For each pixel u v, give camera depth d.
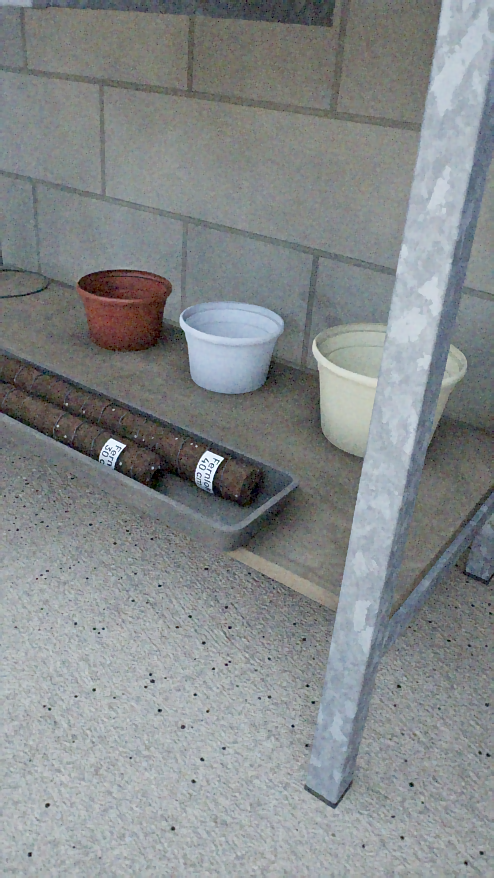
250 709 0.801
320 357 0.829
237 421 0.914
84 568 0.985
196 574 0.990
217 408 0.940
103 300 1.021
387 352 0.485
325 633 0.910
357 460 0.852
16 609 0.909
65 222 1.449
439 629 0.929
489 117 0.406
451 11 0.385
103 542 1.035
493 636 0.924
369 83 0.990
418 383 0.480
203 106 1.160
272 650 0.879
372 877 0.649
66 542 1.030
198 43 1.123
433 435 0.917
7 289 1.275
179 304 1.349
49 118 1.370
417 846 0.677
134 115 1.248
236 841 0.670
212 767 0.736
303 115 1.065
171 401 0.949
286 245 1.165
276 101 1.082
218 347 0.936
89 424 0.789
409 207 0.440
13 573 0.966
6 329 1.119
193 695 0.813
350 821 0.694
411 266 0.453
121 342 1.066
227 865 0.650
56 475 1.174
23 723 0.765
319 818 0.695
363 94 1.001
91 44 1.246
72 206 1.421
